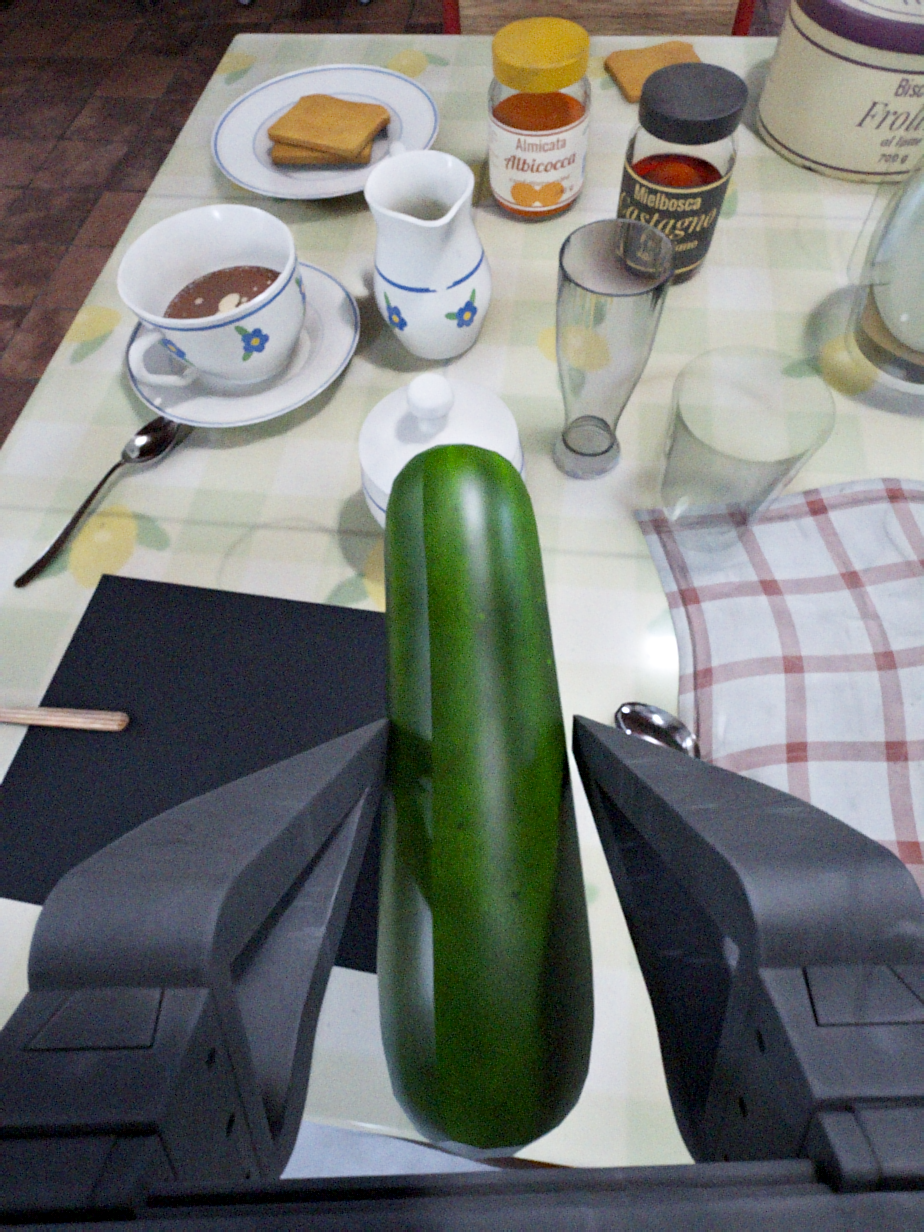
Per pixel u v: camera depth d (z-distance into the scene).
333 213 0.488
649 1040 0.249
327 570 0.349
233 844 0.076
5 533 0.369
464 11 0.754
